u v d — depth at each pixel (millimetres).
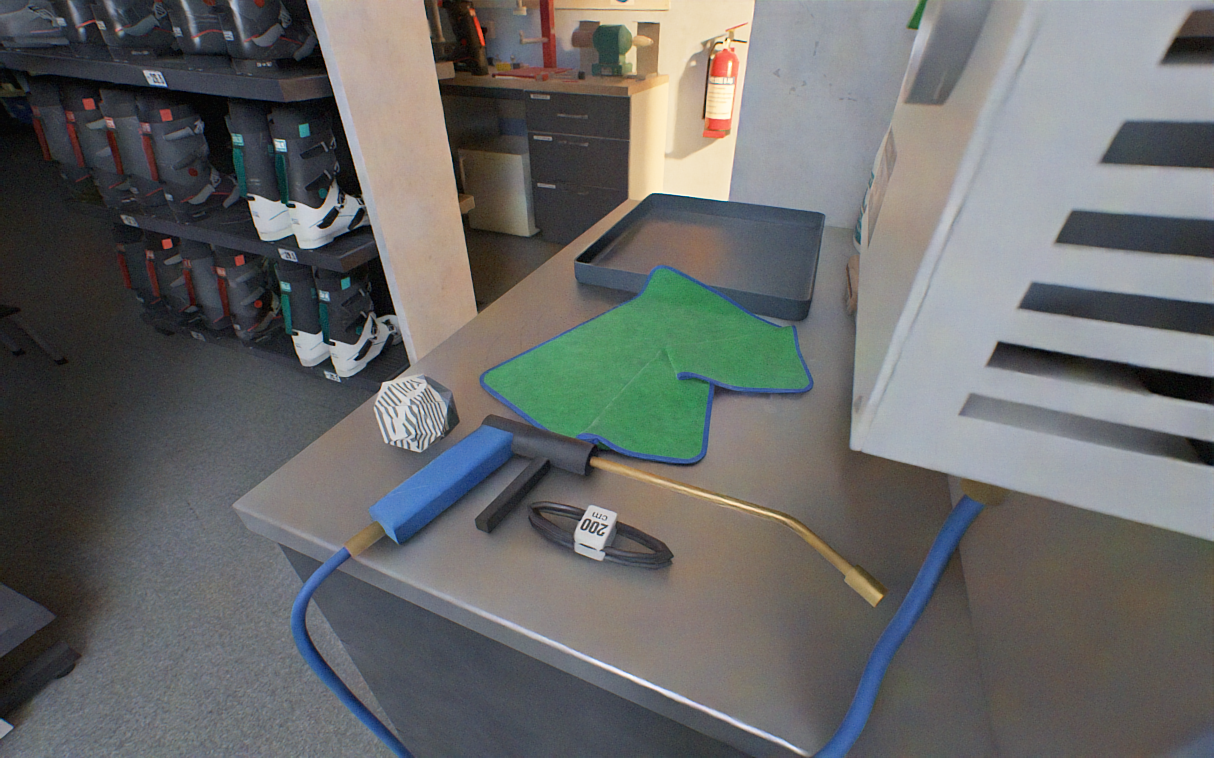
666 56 2855
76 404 1858
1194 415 137
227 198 1759
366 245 1573
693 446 423
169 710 1062
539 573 329
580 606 311
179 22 1267
